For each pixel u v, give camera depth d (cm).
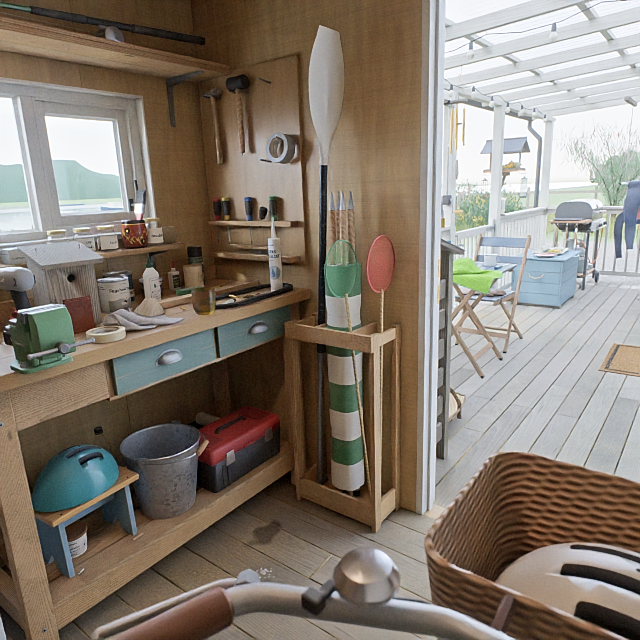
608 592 46.7
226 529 204.8
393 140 179.5
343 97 187.6
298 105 198.3
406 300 190.7
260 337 198.5
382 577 38.9
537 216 669.3
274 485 234.0
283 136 198.7
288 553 190.0
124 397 220.2
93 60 183.5
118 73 200.1
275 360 240.2
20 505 134.3
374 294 198.7
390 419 207.5
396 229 186.6
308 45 191.6
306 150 202.8
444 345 236.0
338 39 177.3
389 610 40.2
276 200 214.2
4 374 123.7
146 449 195.4
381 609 40.3
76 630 159.8
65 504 151.7
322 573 179.5
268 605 41.0
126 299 185.8
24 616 140.3
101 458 162.9
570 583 48.8
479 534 60.9
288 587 41.9
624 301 552.7
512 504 65.9
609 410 296.6
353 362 188.5
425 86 168.4
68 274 161.0
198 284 222.5
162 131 218.8
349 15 179.0
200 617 38.8
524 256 406.9
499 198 534.5
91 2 188.5
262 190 219.1
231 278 245.9
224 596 40.4
